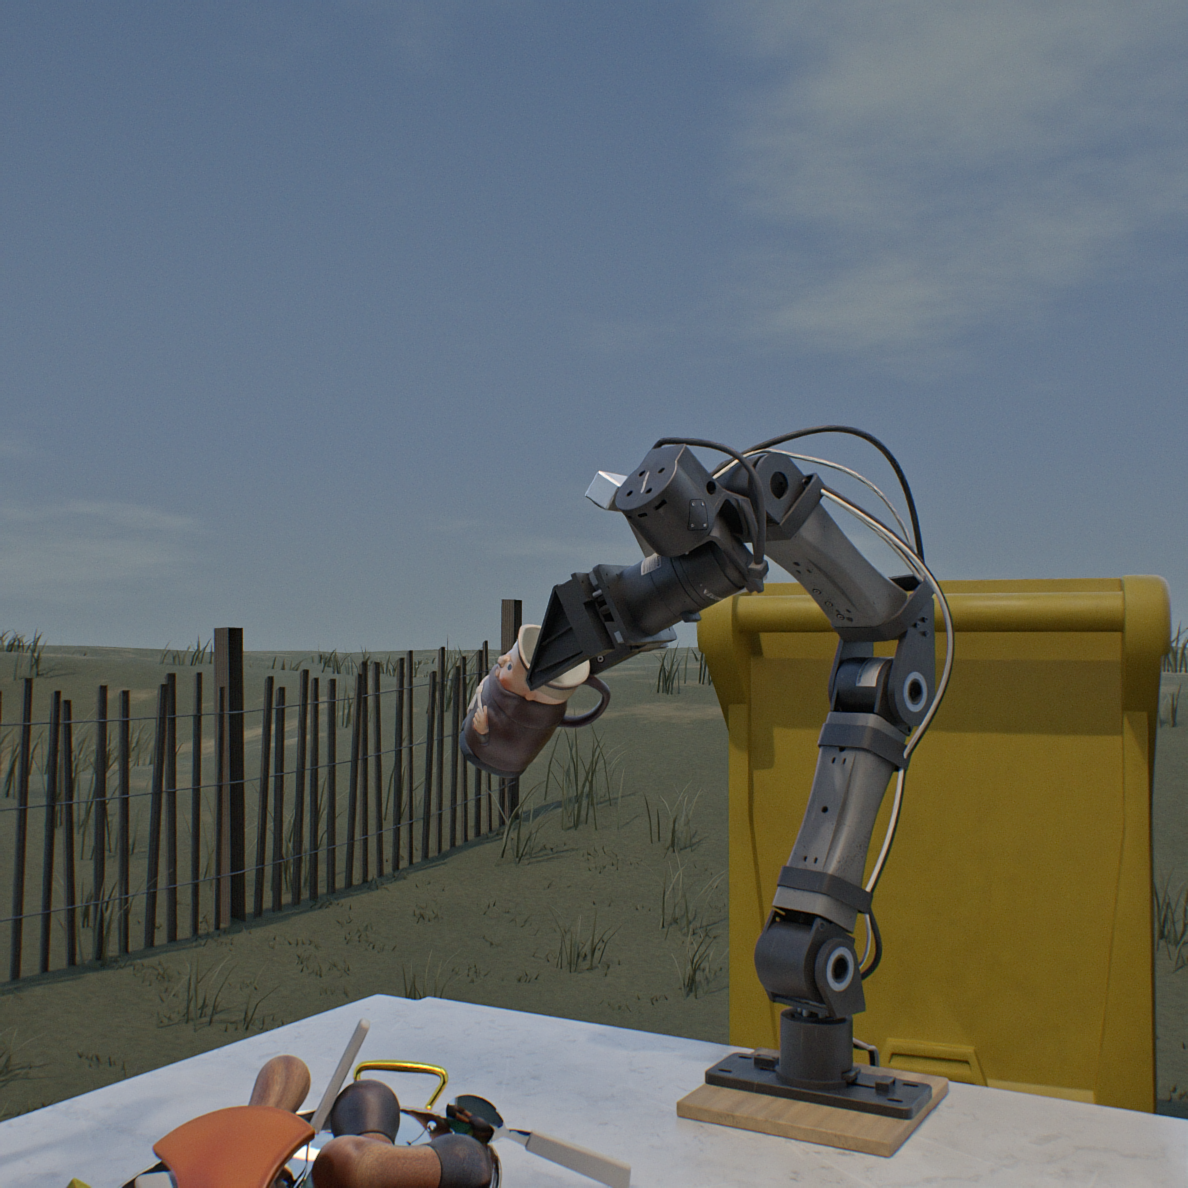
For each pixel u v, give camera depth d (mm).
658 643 1146
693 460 1057
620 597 1101
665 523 1039
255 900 5134
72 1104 1146
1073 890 2333
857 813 1172
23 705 4233
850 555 1174
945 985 2402
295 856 5329
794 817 2509
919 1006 2417
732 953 2520
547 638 1124
